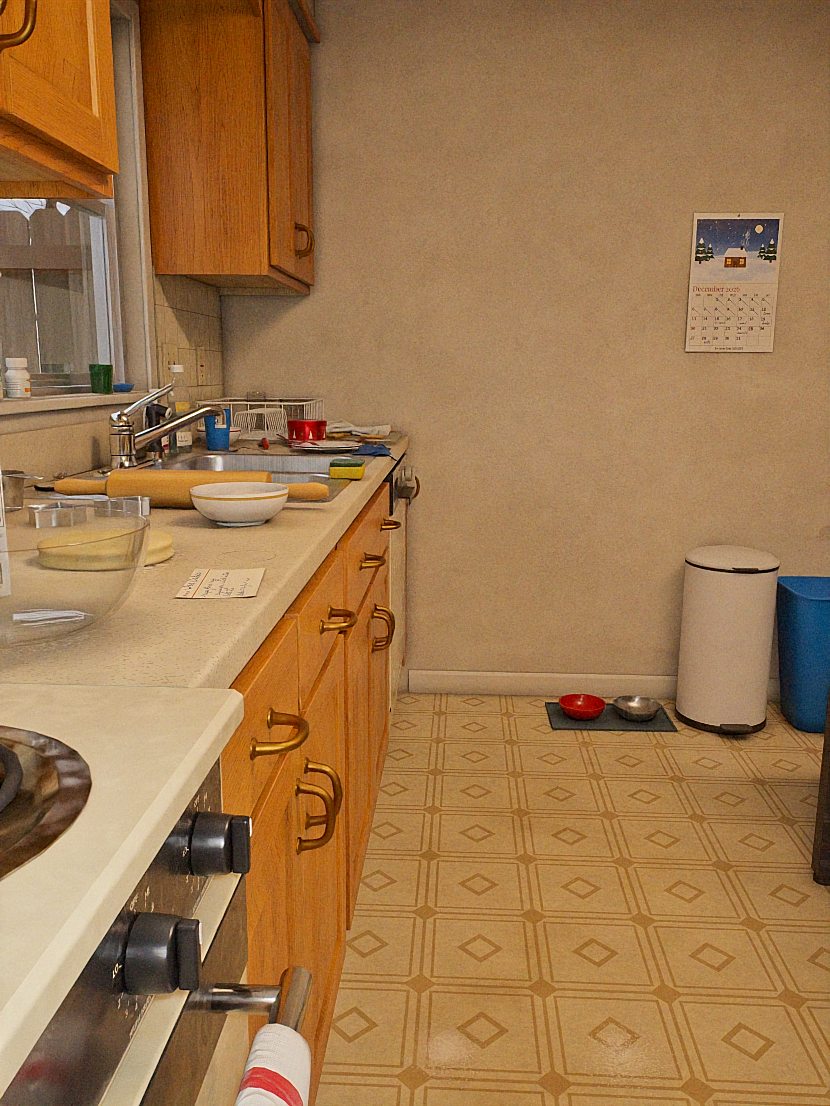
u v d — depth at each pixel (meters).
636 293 2.940
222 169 2.304
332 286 2.982
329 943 1.379
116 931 0.439
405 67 2.840
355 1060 1.513
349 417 3.064
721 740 2.839
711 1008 1.644
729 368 2.972
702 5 2.766
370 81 2.853
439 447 3.069
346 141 2.891
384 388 3.039
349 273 2.971
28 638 0.738
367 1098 1.435
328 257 2.964
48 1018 0.335
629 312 2.953
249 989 0.568
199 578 0.950
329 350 3.023
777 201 2.865
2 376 1.731
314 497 1.413
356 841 1.726
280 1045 0.512
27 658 0.689
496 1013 1.626
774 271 2.901
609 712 3.058
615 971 1.742
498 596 3.162
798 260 2.896
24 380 1.685
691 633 2.906
